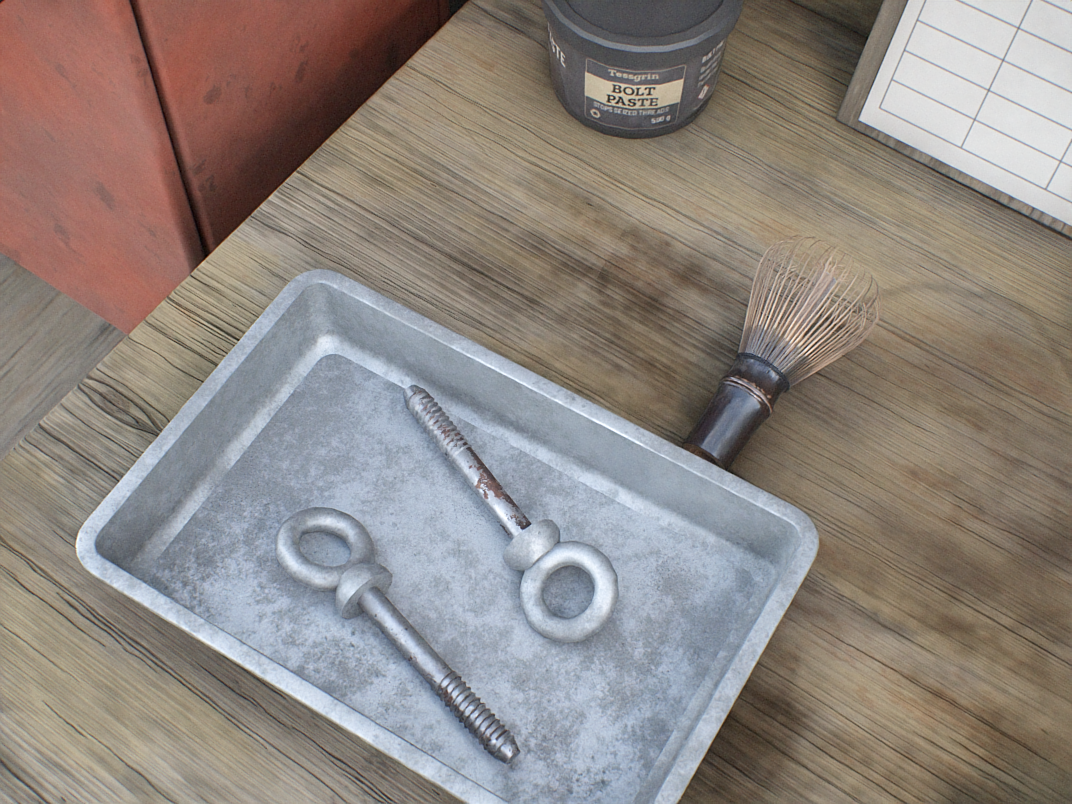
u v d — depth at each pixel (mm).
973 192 784
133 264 955
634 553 673
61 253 1023
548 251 764
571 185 786
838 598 666
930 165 790
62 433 709
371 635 653
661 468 660
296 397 715
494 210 778
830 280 714
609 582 640
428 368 705
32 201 982
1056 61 727
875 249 765
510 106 814
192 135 824
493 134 804
